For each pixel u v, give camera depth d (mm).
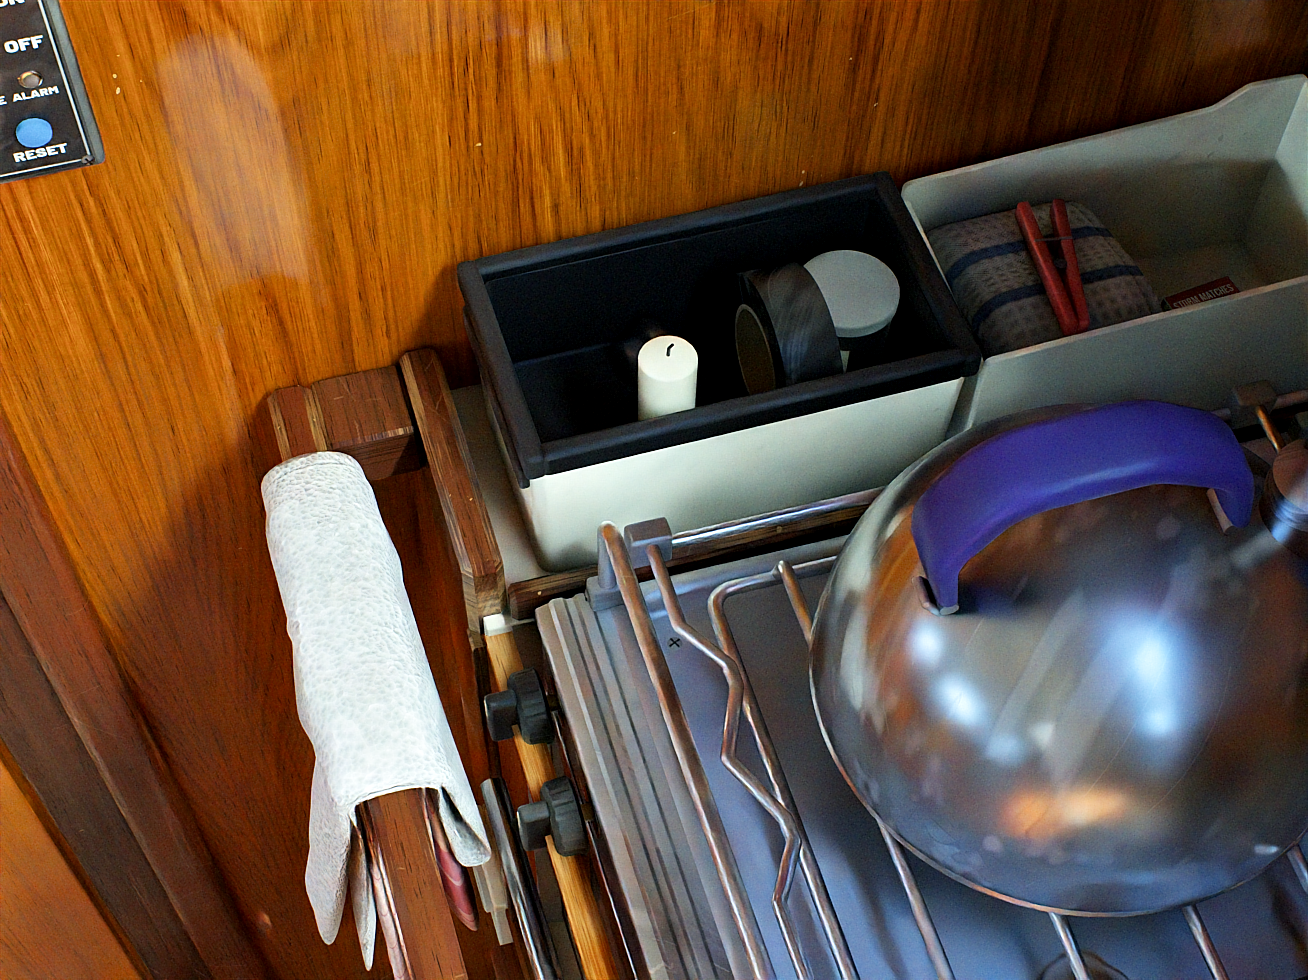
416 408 918
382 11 757
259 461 980
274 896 1437
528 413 835
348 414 925
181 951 1457
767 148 886
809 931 797
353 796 810
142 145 781
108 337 871
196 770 1238
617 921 868
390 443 925
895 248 900
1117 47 892
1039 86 901
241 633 1114
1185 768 697
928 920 759
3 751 1153
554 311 913
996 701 704
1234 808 709
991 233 918
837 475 911
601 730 833
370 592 856
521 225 885
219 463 973
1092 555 706
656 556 824
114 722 1122
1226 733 697
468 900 970
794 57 841
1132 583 701
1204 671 694
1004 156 937
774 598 880
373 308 905
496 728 880
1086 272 907
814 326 857
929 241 928
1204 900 751
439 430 908
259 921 1468
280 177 817
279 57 762
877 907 803
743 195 909
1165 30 891
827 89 864
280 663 1154
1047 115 920
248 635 1117
